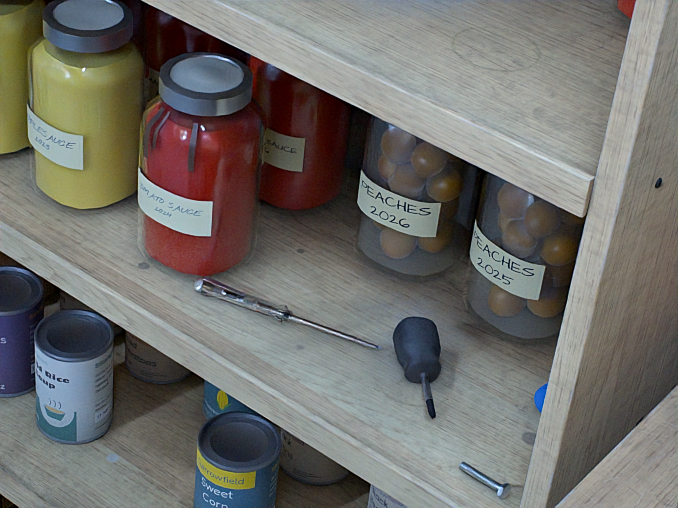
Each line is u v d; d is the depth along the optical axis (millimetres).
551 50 1053
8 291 1575
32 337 1580
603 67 1041
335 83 1010
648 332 1075
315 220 1390
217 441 1432
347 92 1007
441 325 1289
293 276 1323
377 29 1053
